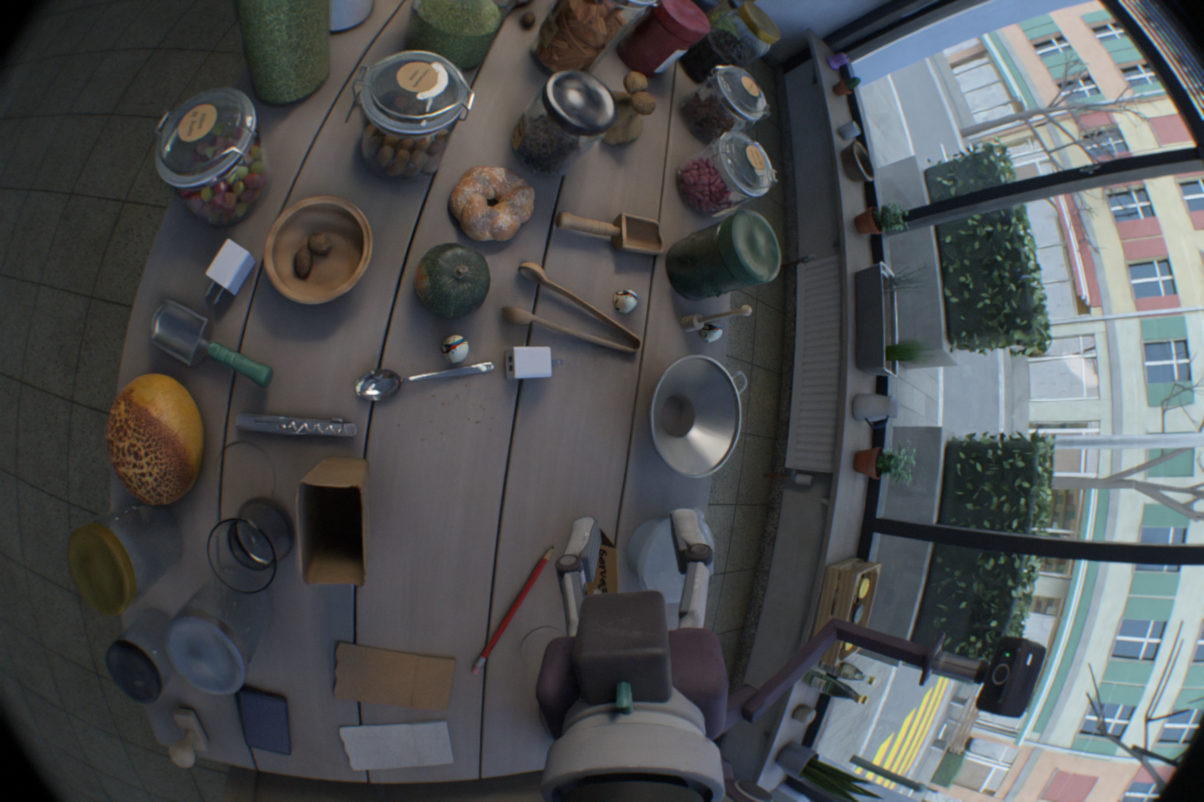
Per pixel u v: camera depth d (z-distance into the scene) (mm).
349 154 332
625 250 483
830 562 1265
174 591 221
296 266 297
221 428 270
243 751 218
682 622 130
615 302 479
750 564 1686
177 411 216
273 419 288
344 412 334
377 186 349
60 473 432
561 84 340
